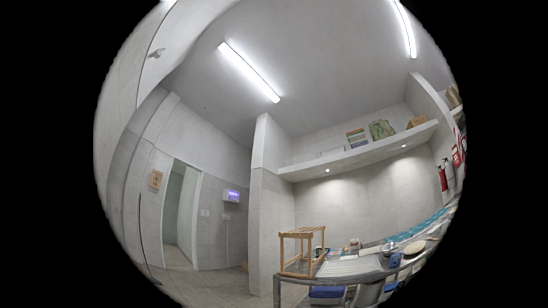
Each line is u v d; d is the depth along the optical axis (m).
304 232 0.620
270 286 0.901
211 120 2.368
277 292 0.392
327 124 2.519
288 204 2.020
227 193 2.180
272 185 1.796
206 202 1.857
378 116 1.976
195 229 1.425
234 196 2.276
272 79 1.670
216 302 0.356
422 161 1.102
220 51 1.195
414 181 1.108
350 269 0.399
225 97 1.904
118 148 0.604
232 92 1.831
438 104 0.578
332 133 2.450
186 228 1.621
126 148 0.756
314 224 1.821
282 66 1.484
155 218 0.910
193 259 1.116
